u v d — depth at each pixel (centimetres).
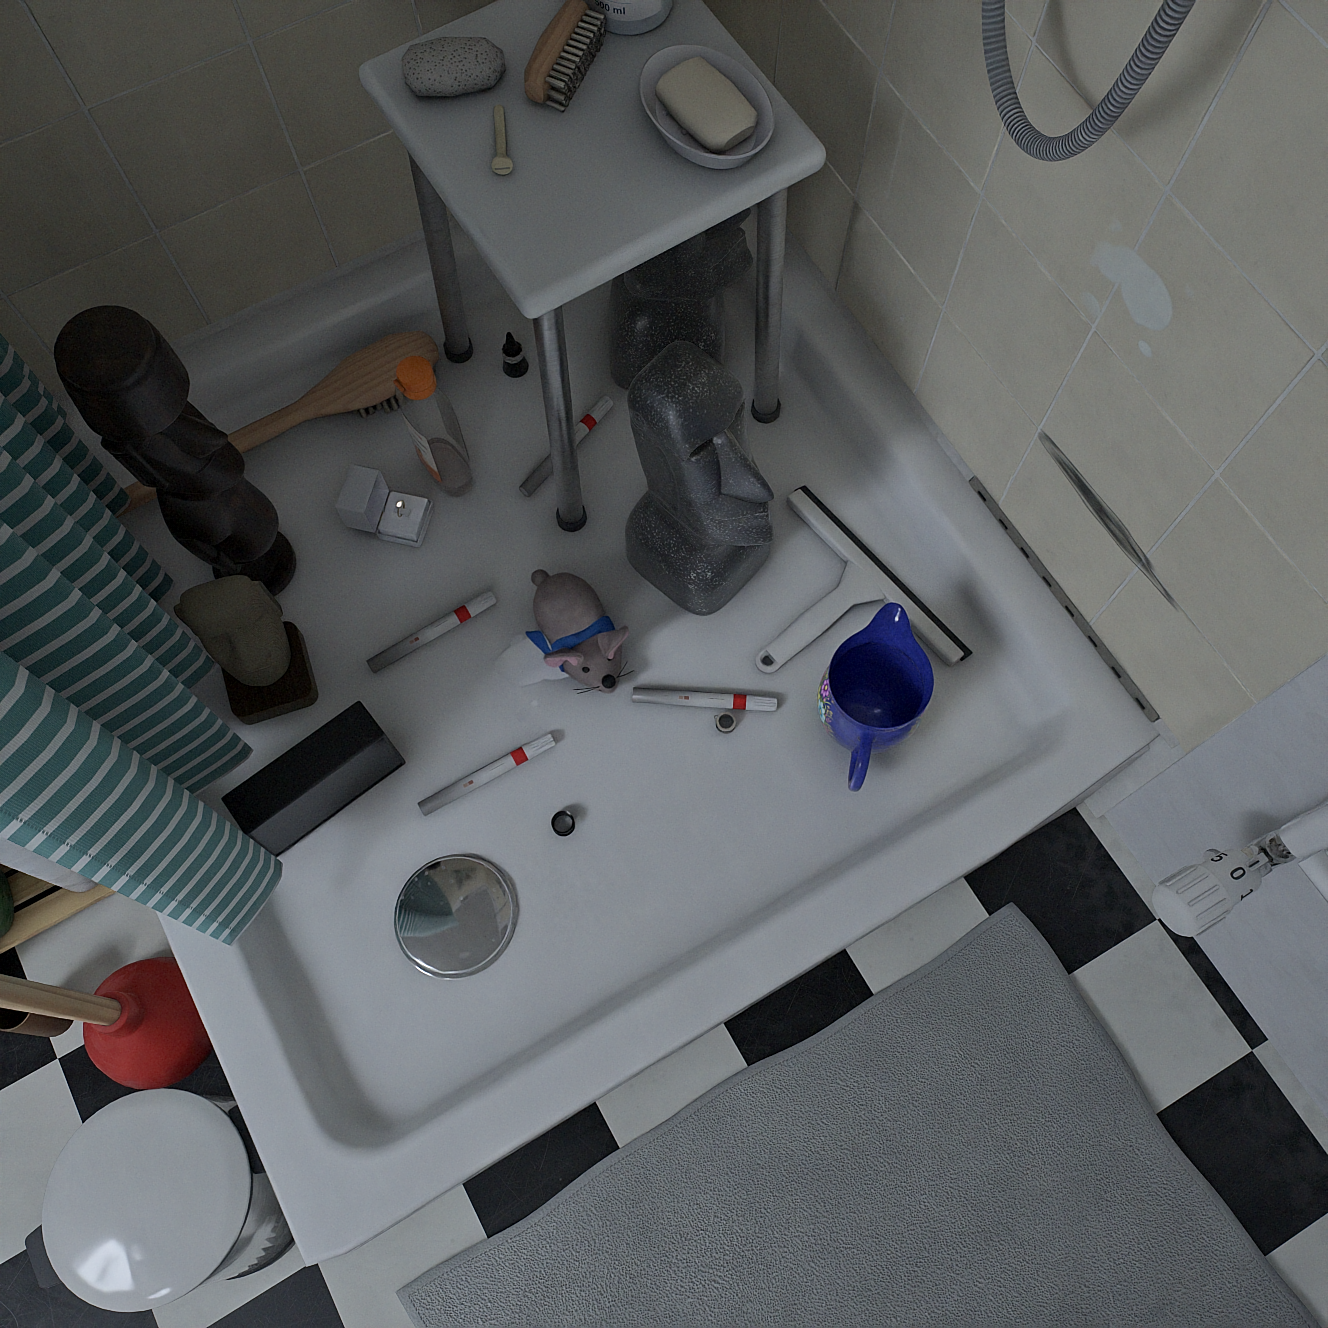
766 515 110.2
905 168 109.9
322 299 134.6
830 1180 126.4
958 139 100.9
